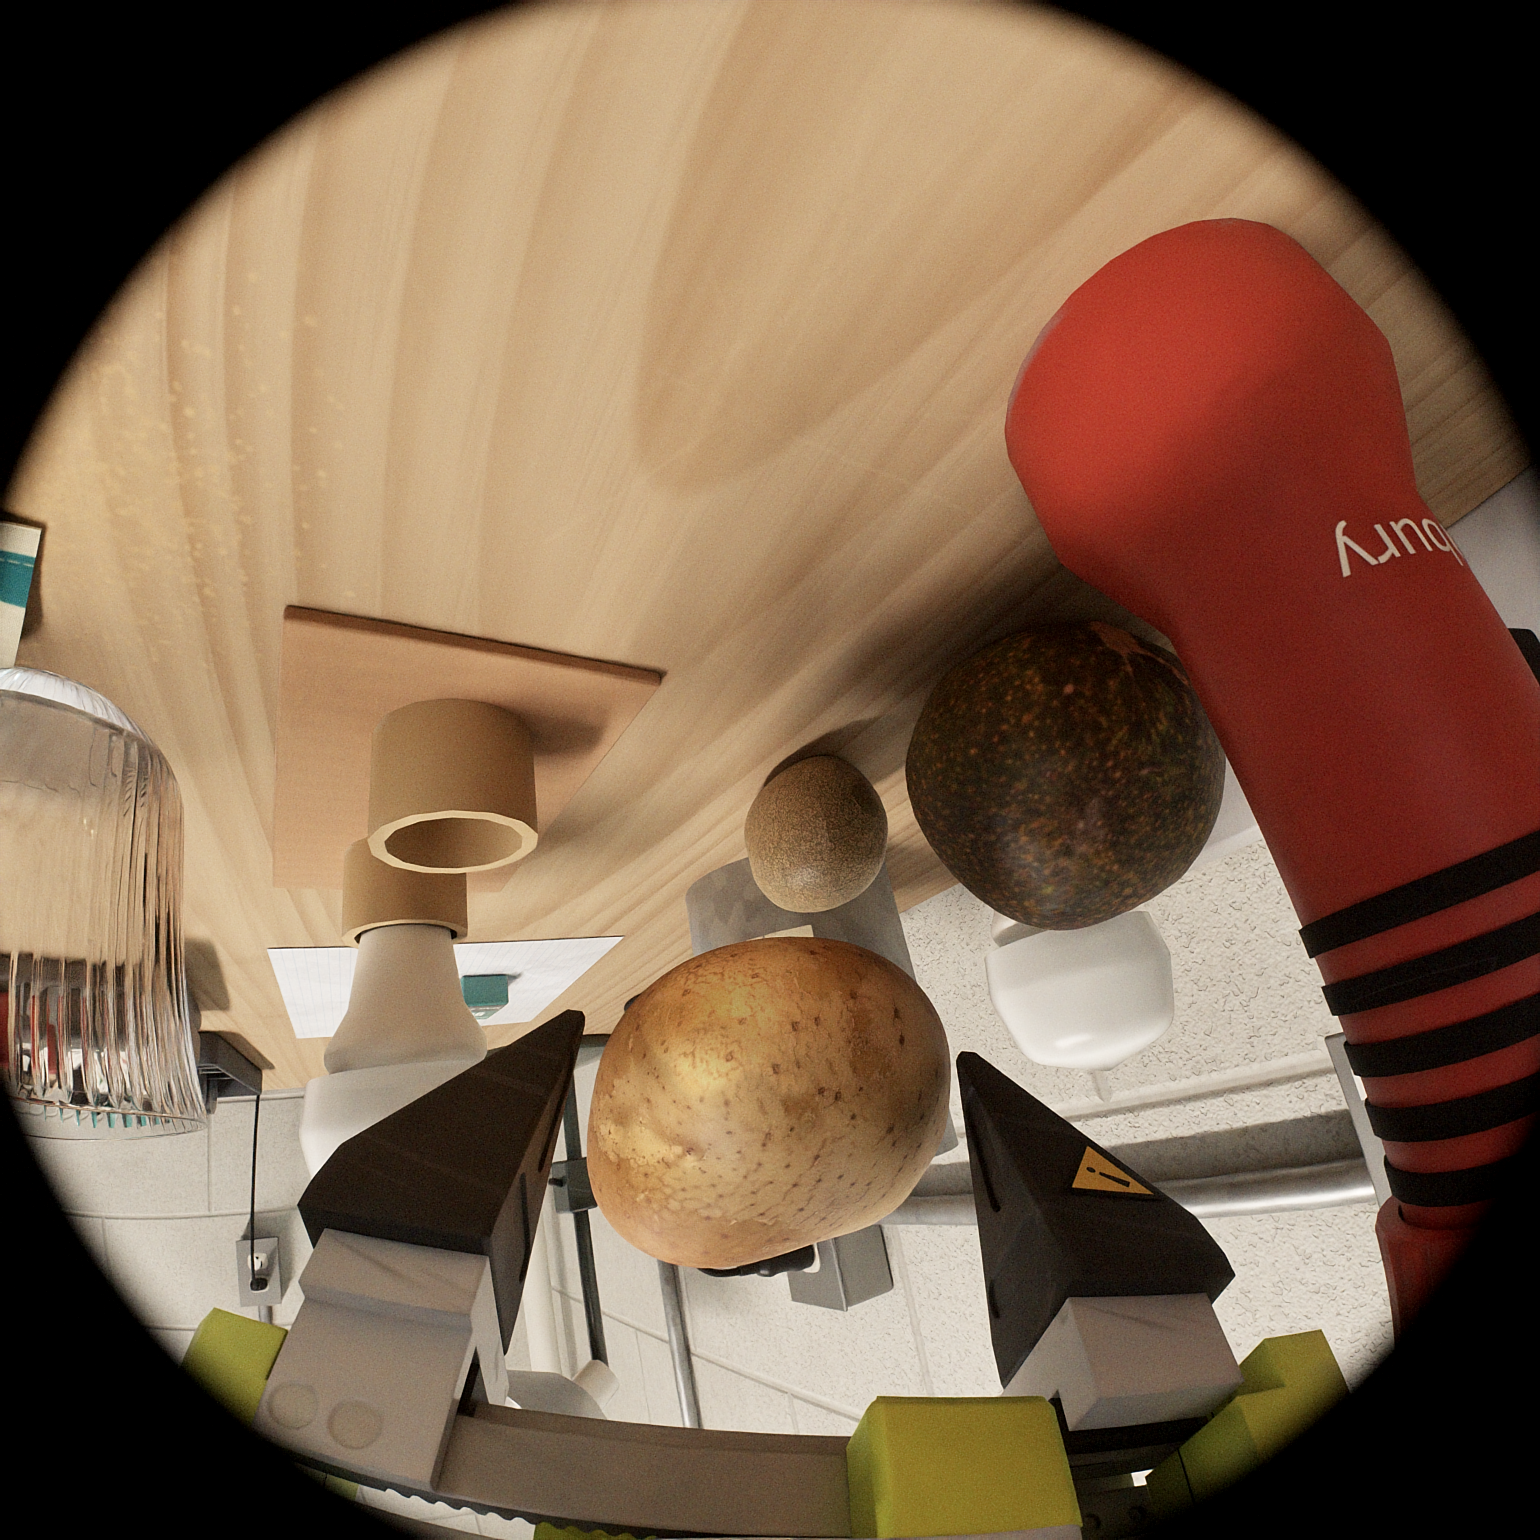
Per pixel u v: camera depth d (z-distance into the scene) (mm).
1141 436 96
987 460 132
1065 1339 91
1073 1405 85
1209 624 97
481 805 153
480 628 147
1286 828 89
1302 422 85
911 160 82
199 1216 1108
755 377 108
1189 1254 96
